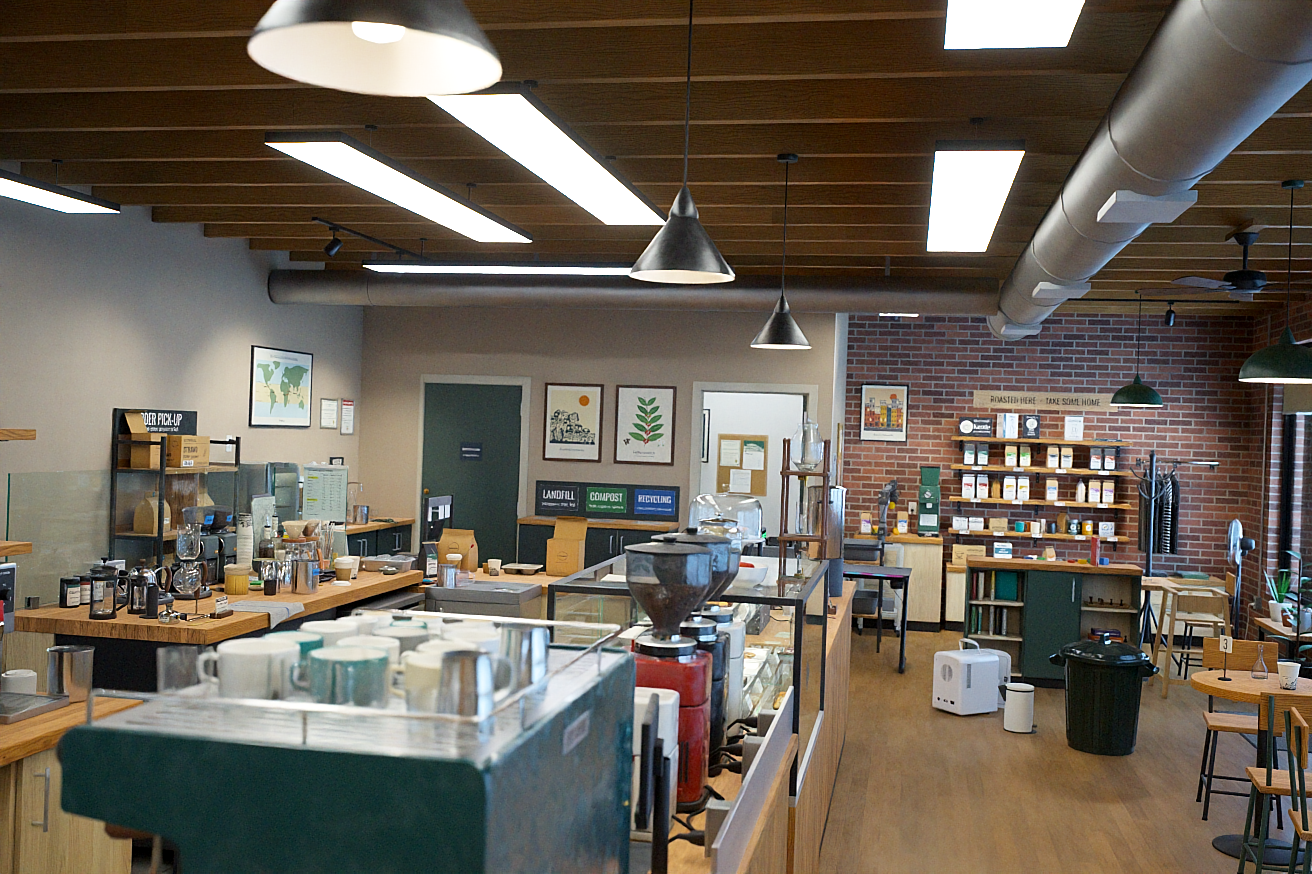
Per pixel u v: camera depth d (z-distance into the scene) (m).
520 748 1.536
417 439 11.171
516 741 1.531
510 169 6.384
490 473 11.045
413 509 11.176
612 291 9.067
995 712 8.405
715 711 3.157
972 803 6.280
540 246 8.886
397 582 6.683
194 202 7.385
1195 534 11.824
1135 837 5.827
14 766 3.336
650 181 6.247
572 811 1.792
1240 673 5.927
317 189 7.239
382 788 1.436
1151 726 8.152
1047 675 9.237
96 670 4.974
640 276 3.222
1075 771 6.964
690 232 3.086
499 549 11.027
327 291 9.490
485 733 1.568
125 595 5.434
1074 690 7.442
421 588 6.975
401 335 11.203
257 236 8.634
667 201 6.851
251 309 9.373
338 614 6.061
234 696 1.699
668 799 2.291
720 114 4.949
